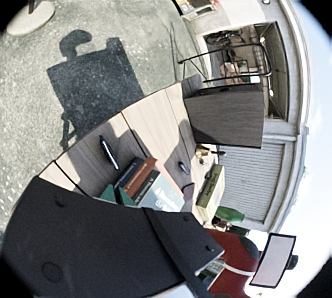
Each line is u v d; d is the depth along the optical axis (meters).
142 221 0.055
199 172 0.509
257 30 2.413
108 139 0.193
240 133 0.300
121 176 0.207
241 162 2.903
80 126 0.703
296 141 1.580
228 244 0.292
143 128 0.251
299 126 1.466
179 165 0.363
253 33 2.895
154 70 1.170
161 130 0.294
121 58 0.848
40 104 0.446
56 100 0.533
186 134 0.389
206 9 1.244
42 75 0.398
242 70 4.549
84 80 0.660
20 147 0.359
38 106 0.437
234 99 0.253
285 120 1.862
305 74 0.777
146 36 0.992
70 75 0.566
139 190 0.169
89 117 0.747
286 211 1.562
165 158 0.316
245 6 0.721
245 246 0.239
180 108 0.351
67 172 0.140
